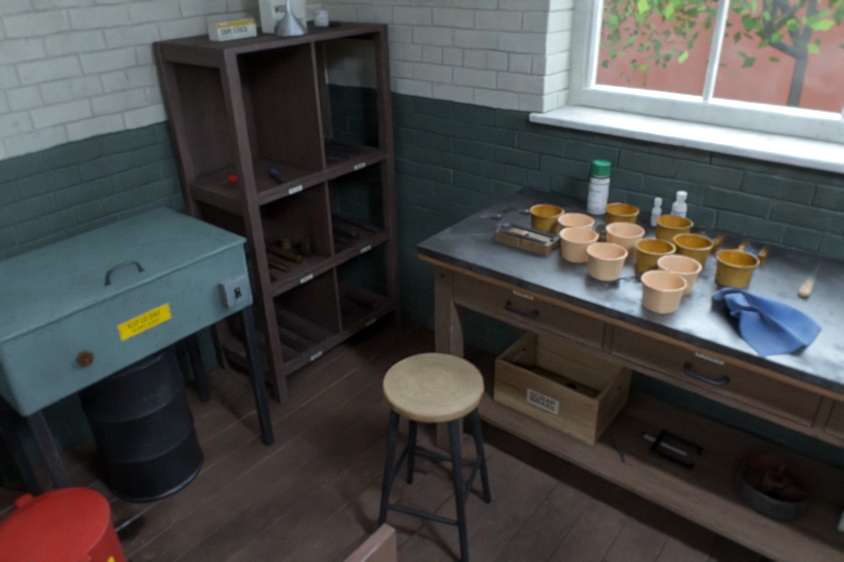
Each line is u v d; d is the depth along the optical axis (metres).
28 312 1.714
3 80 1.998
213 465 2.451
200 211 2.647
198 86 2.512
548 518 2.183
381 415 2.692
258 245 2.416
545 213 2.186
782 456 2.138
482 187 2.722
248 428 2.635
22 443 2.383
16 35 1.990
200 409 2.752
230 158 2.728
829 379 1.395
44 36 2.055
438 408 1.772
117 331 1.856
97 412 2.089
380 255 3.323
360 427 2.627
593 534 2.117
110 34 2.219
